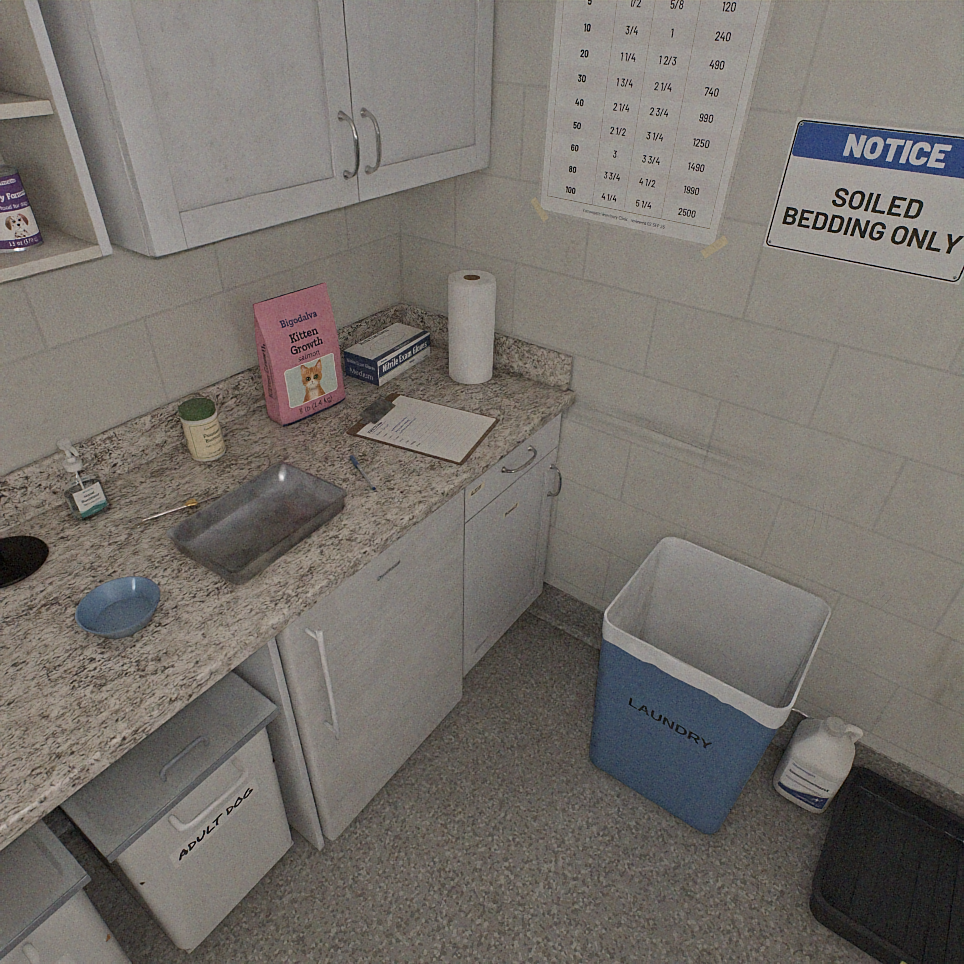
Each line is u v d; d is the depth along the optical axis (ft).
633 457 6.066
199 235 3.663
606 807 6.033
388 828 5.840
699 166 4.579
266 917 5.263
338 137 4.169
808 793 5.911
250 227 3.900
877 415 4.661
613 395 5.878
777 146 4.256
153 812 3.846
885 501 4.909
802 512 5.339
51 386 4.359
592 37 4.595
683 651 6.569
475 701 6.902
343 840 5.750
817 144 4.118
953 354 4.222
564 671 7.231
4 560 4.081
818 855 5.735
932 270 4.074
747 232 4.601
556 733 6.624
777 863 5.675
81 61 3.091
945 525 4.738
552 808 6.015
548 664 7.302
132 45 3.061
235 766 4.280
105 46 2.976
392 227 6.350
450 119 4.953
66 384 4.432
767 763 6.412
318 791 5.148
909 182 3.939
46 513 4.511
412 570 4.998
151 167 3.326
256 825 4.856
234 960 5.027
